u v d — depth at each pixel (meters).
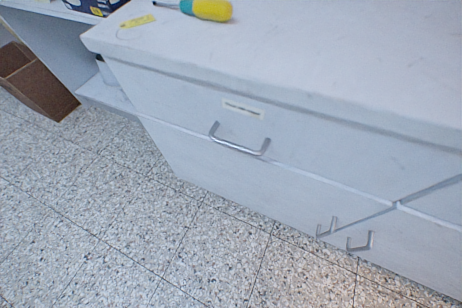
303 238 0.716
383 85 0.210
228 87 0.258
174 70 0.278
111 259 0.724
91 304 0.657
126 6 0.356
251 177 0.467
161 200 0.829
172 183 0.867
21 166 0.971
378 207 0.336
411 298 0.608
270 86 0.228
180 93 0.330
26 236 0.790
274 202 0.535
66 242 0.767
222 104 0.304
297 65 0.237
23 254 0.755
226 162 0.460
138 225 0.782
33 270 0.723
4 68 1.040
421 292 0.613
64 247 0.758
